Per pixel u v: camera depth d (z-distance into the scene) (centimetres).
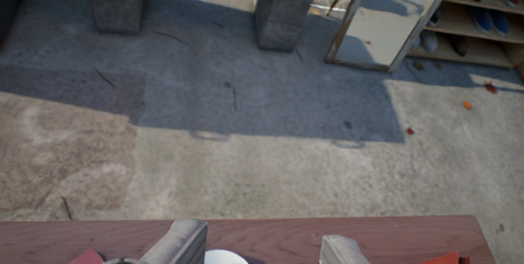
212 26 182.3
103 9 151.2
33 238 42.8
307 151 153.5
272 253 49.0
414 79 199.5
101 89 145.2
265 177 141.4
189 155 138.5
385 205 148.2
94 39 158.6
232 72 168.1
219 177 136.5
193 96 154.7
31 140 126.3
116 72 151.6
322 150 155.8
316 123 163.5
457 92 202.8
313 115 165.8
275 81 171.8
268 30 170.6
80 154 128.0
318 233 52.4
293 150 152.0
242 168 141.1
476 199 162.3
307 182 145.0
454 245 57.0
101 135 134.0
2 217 110.4
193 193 130.3
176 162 135.5
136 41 164.0
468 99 201.7
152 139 138.3
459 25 198.5
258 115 157.8
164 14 178.5
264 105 161.8
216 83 161.9
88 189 121.8
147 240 45.9
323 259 12.9
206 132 146.2
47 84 140.4
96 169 126.5
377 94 184.8
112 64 153.4
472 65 221.8
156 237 46.4
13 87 136.0
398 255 53.6
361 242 53.3
